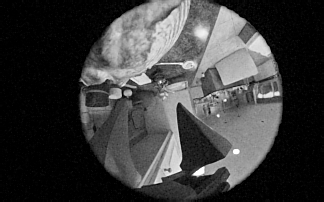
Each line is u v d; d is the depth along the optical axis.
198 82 2.800
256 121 1.115
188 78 0.397
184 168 0.060
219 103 4.546
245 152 0.530
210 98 4.615
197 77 2.682
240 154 0.572
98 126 0.136
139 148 0.335
